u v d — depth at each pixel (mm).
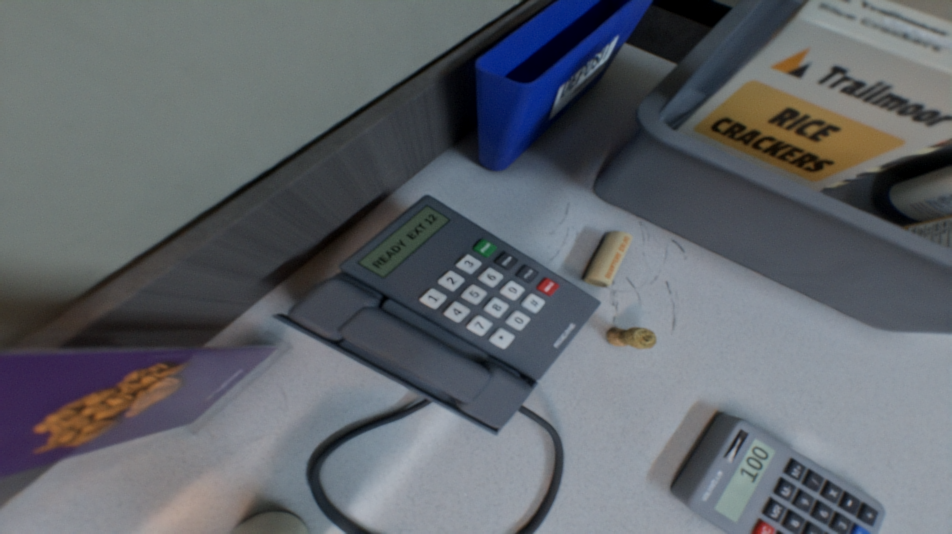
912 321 262
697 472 231
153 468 221
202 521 212
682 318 288
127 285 169
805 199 198
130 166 159
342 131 216
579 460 241
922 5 342
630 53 415
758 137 211
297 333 260
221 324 248
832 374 279
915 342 295
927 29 153
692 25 455
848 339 292
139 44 131
